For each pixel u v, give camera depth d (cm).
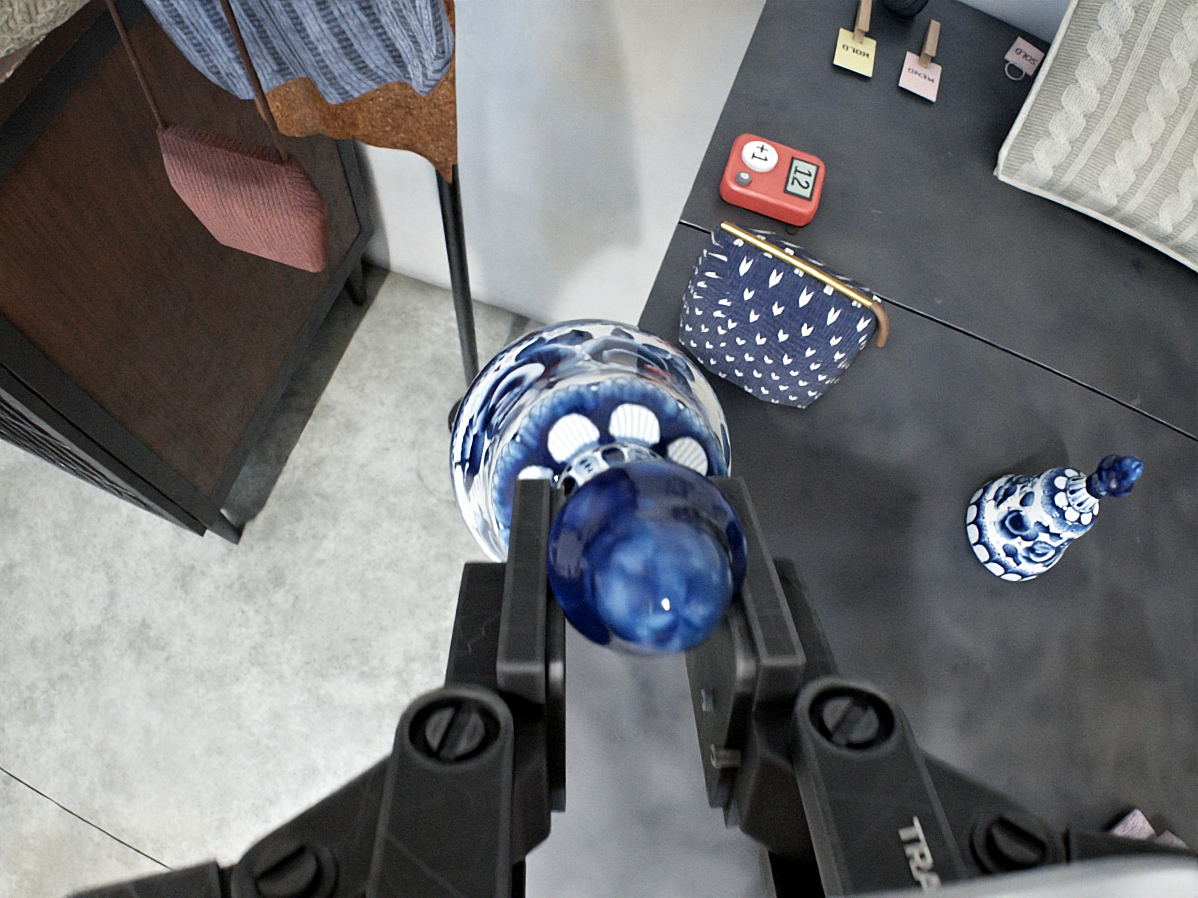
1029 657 45.8
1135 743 44.3
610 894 38.9
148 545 139.1
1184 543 49.9
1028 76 66.0
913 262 55.6
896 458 49.7
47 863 115.6
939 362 52.7
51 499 139.7
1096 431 52.3
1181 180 52.5
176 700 129.8
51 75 56.4
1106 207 57.6
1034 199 59.8
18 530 136.6
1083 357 54.5
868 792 6.9
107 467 88.2
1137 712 45.0
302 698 132.9
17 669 127.2
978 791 7.5
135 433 91.8
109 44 61.6
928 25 65.9
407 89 54.4
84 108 62.6
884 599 46.2
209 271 95.8
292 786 127.2
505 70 102.4
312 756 129.5
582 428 12.6
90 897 6.2
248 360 115.0
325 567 141.6
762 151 54.3
